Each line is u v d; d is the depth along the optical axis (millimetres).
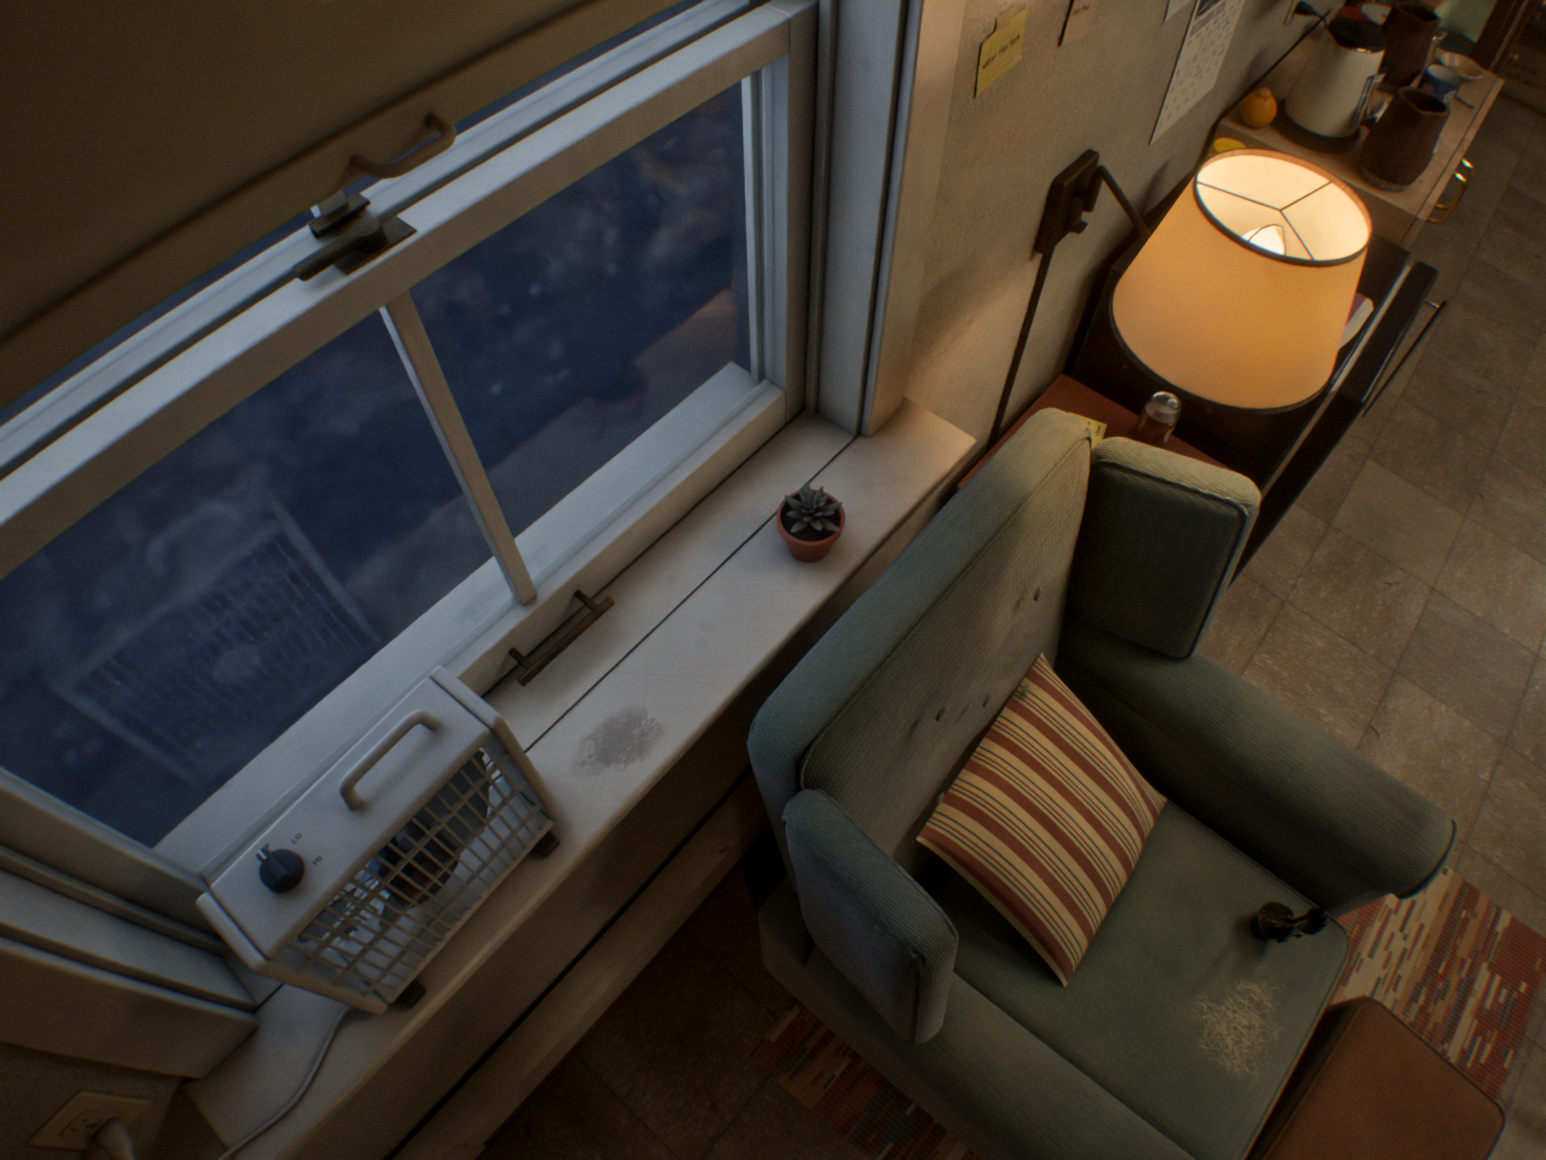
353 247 602
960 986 1195
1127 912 1416
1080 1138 1068
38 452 536
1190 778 1484
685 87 745
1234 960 1366
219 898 654
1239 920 1399
